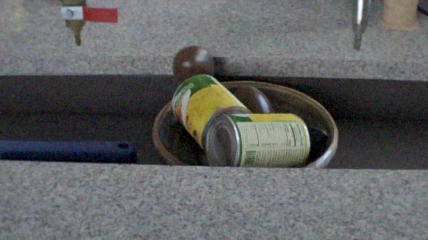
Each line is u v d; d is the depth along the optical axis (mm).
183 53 833
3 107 953
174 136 830
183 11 1047
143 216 598
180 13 1039
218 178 651
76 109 951
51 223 586
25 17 1033
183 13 1039
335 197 624
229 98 771
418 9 1067
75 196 622
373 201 619
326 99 929
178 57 836
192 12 1043
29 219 590
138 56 900
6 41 949
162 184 641
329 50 919
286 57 897
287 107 879
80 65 910
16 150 829
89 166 666
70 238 568
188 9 1055
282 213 603
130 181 645
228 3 1080
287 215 601
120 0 1094
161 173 657
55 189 631
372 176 655
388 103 930
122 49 918
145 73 915
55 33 972
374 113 940
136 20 1014
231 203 616
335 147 763
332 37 960
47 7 1071
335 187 638
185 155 815
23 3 1092
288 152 725
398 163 847
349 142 891
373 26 1002
